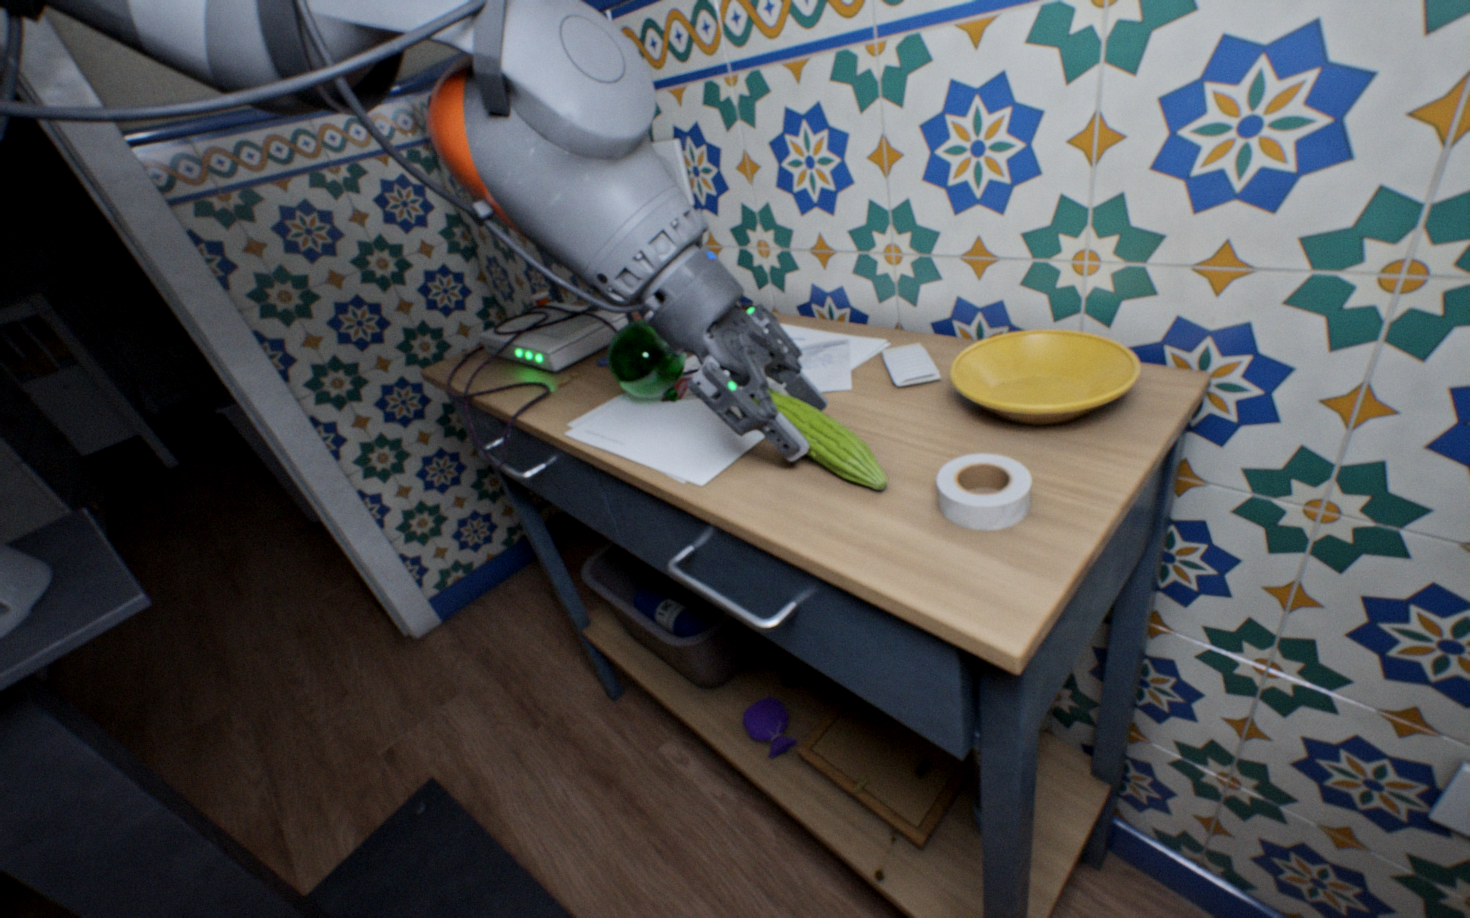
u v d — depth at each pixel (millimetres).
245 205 1201
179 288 1158
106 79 1041
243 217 1203
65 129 1017
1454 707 524
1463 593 481
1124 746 767
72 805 613
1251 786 707
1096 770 807
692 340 469
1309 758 640
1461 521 460
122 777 639
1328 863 687
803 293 809
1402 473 470
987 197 583
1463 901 602
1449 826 567
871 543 421
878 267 707
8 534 2119
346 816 1242
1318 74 398
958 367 542
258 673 1656
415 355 1478
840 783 858
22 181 3328
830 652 494
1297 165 426
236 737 1479
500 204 435
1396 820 609
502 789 1222
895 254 685
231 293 1218
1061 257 563
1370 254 423
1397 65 374
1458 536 465
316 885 1122
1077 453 457
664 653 1073
